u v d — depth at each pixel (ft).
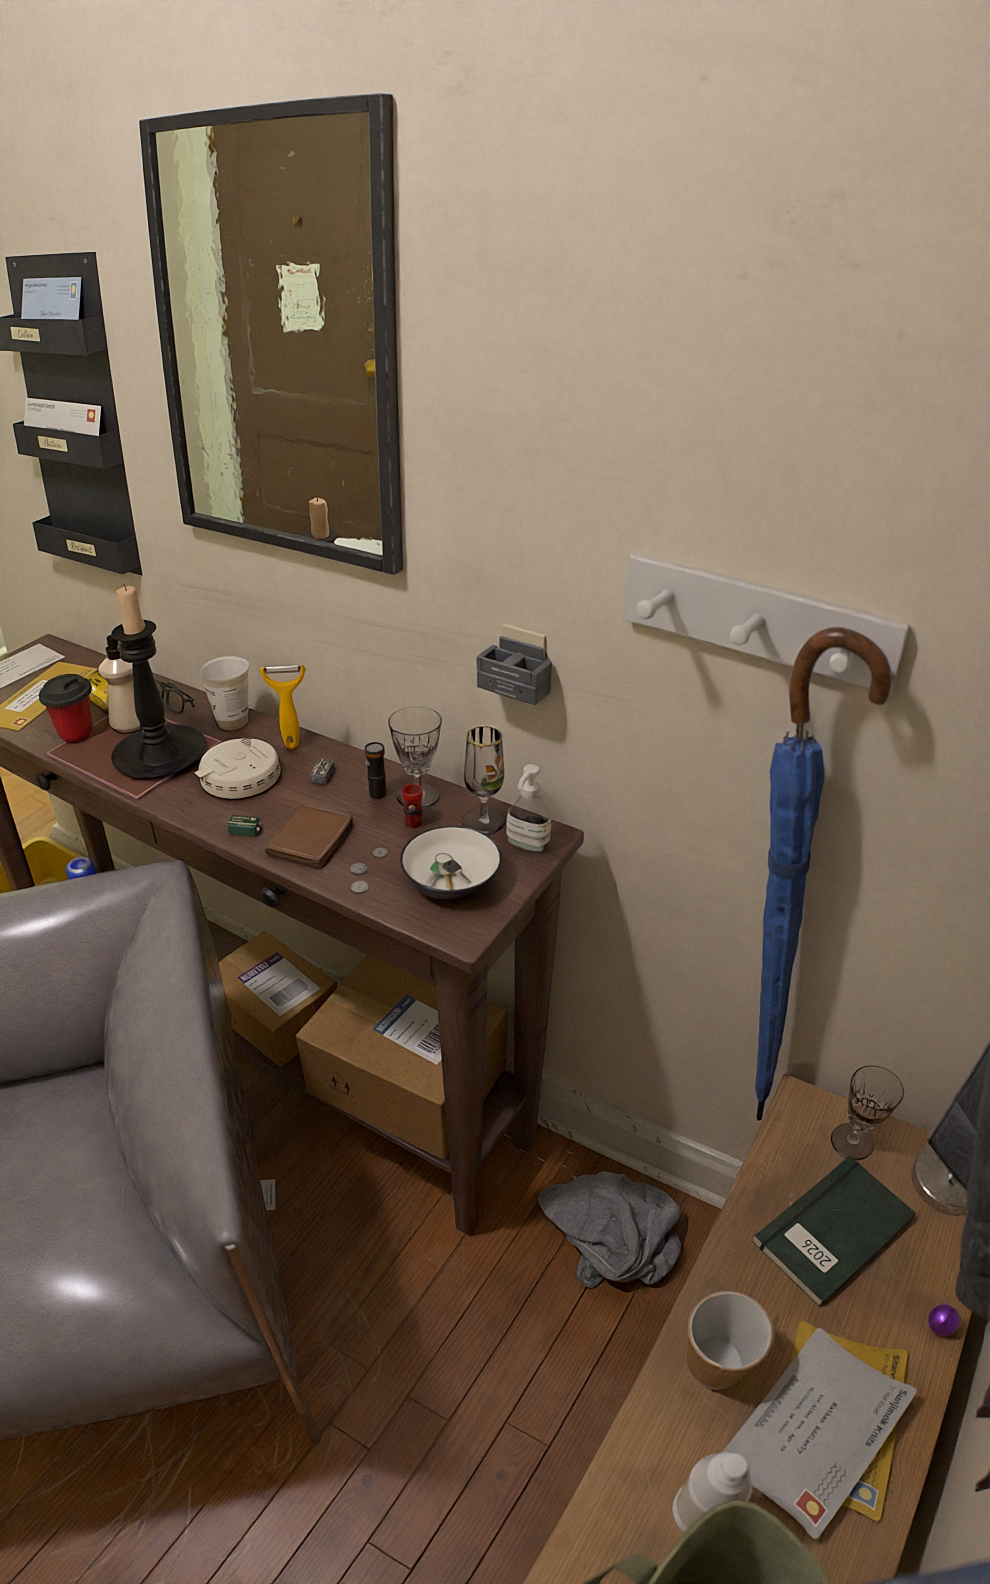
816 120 2.726
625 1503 3.112
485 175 3.391
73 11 3.823
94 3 3.747
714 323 3.280
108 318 4.773
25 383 5.393
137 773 4.927
